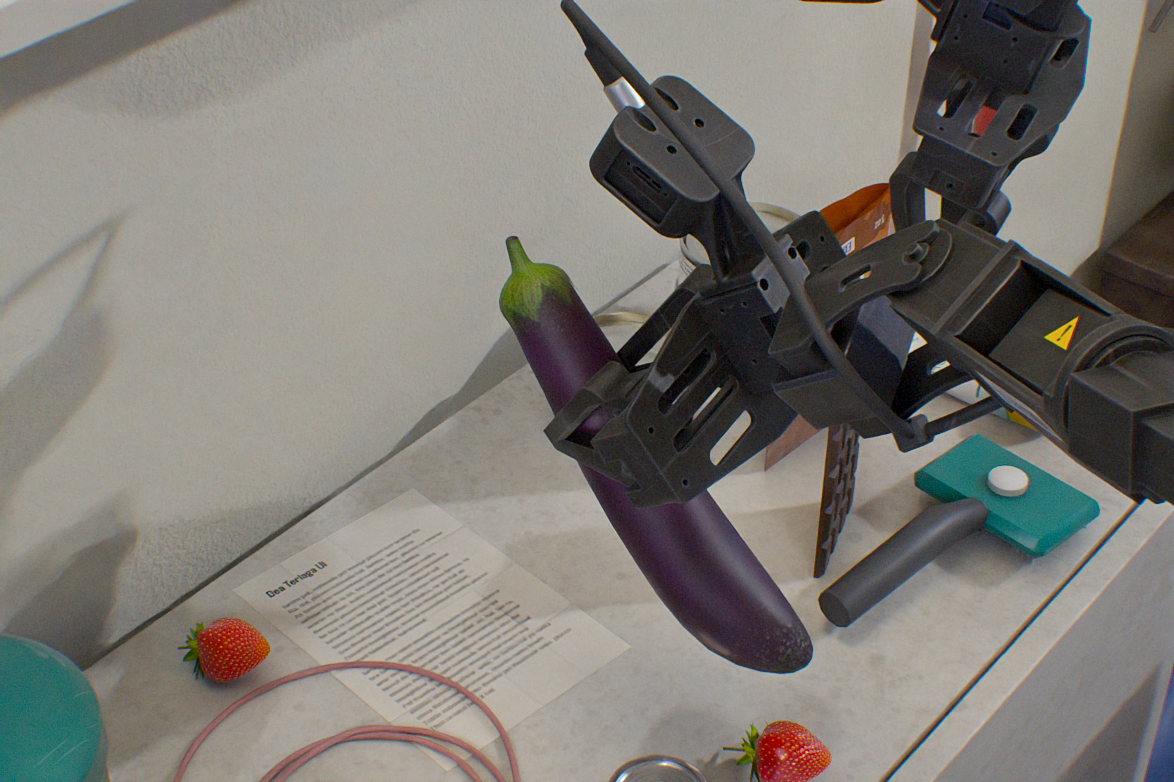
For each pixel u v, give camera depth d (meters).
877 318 0.713
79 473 0.981
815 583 1.059
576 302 0.827
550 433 0.832
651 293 1.286
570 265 1.266
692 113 0.729
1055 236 1.950
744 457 0.753
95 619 1.033
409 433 1.196
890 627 1.031
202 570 1.088
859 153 1.534
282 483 1.115
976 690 0.997
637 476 0.732
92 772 0.761
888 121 1.553
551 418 1.176
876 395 0.696
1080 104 1.866
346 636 1.022
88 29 0.877
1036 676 1.021
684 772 0.895
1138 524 1.103
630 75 0.704
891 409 0.721
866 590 1.009
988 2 0.850
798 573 1.065
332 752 0.957
